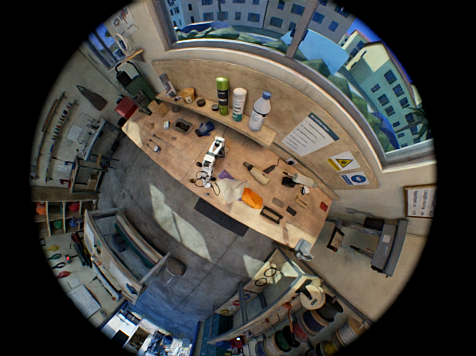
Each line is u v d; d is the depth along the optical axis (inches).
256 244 56.86
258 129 19.05
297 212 26.28
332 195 24.99
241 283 48.94
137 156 62.22
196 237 56.10
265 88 11.80
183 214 57.99
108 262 17.66
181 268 46.19
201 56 9.82
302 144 18.15
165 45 7.54
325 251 32.90
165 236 54.72
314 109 9.96
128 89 15.61
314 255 37.43
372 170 8.41
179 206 58.63
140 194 58.01
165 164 26.86
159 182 60.20
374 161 7.22
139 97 22.16
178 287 47.23
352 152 9.96
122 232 43.68
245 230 57.98
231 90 15.47
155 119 29.31
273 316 18.03
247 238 57.37
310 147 17.17
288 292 21.62
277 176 27.64
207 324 31.51
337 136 10.44
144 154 62.71
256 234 57.95
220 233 57.29
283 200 26.68
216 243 56.11
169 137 28.23
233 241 56.76
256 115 14.86
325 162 17.19
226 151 27.72
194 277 50.46
